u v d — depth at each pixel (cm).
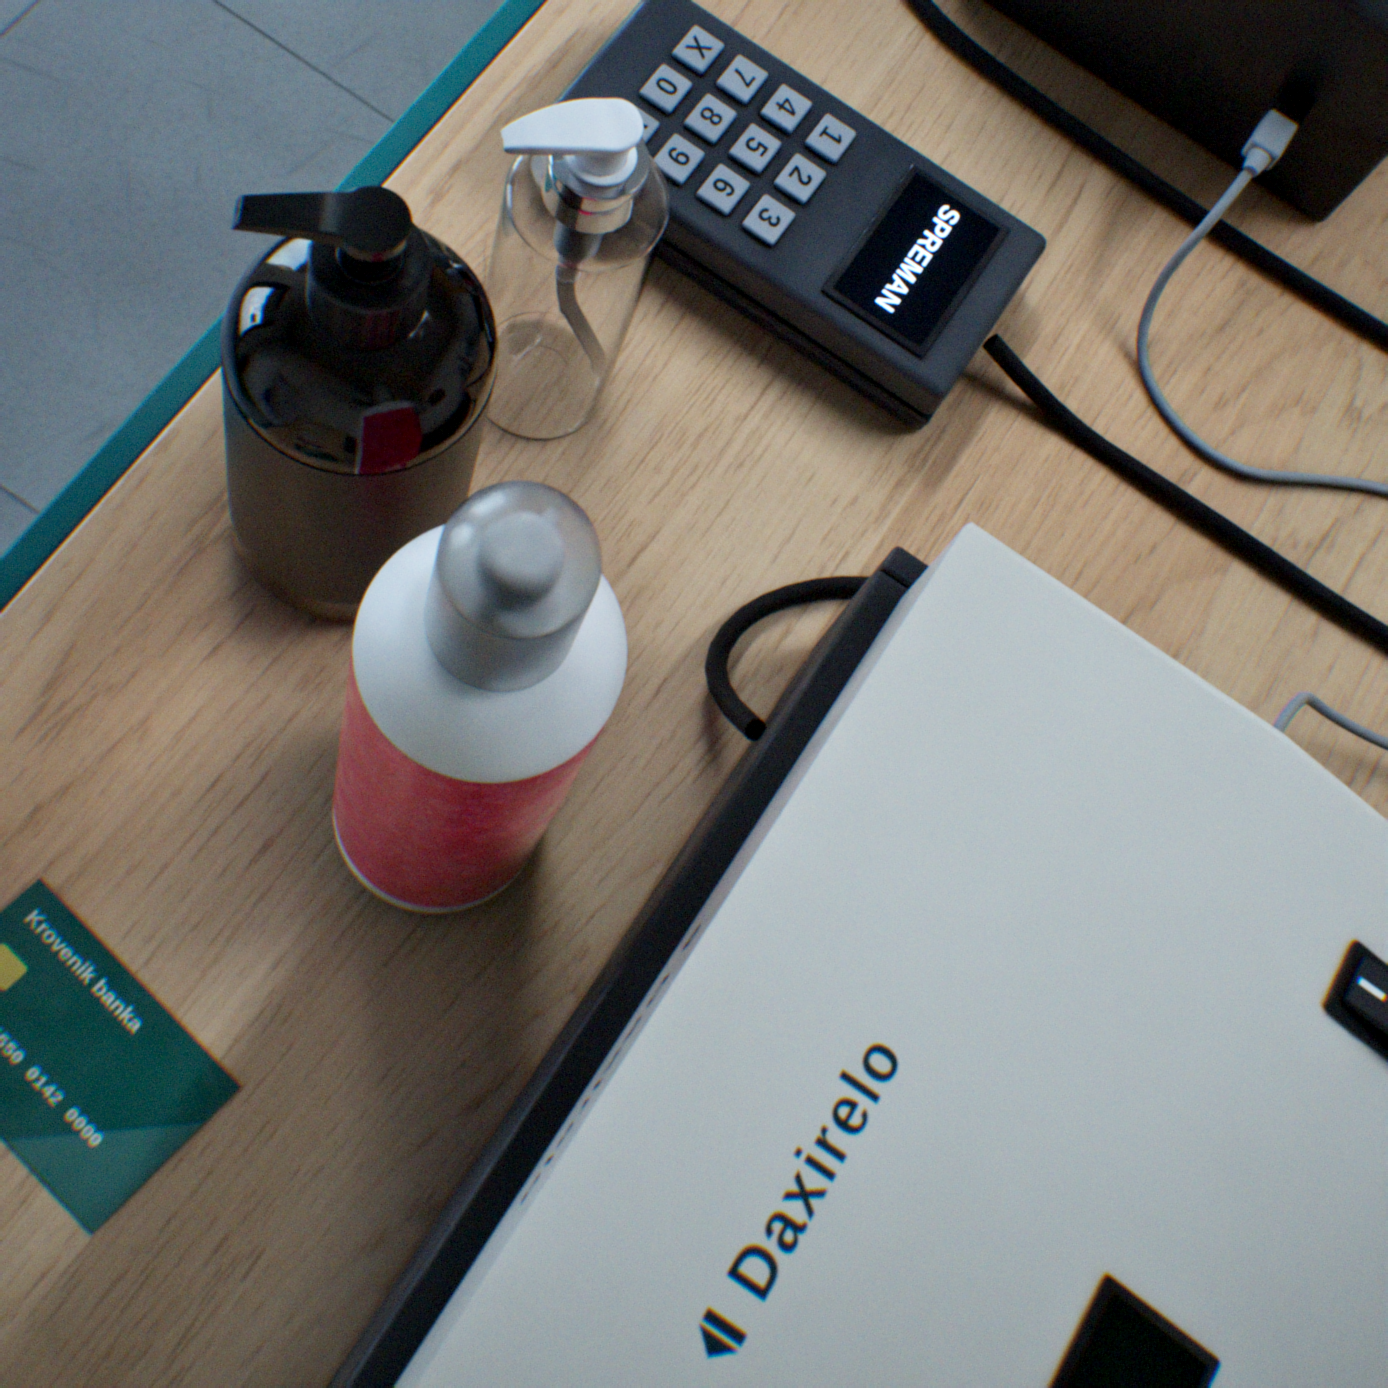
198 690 64.1
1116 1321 47.6
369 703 47.0
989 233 72.9
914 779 51.3
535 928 63.6
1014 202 78.0
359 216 48.5
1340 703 72.7
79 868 61.3
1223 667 72.2
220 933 61.5
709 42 73.3
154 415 67.9
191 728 63.6
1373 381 78.4
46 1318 56.6
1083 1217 48.2
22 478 158.8
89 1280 57.2
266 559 62.0
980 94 79.6
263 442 53.8
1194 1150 49.8
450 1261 50.2
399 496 55.9
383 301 50.0
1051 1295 47.4
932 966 49.5
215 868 62.2
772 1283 45.9
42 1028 59.3
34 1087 58.7
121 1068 59.4
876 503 71.8
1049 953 50.3
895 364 70.3
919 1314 46.4
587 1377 44.4
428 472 55.2
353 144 176.4
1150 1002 50.4
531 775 47.4
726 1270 45.8
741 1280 45.8
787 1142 47.2
